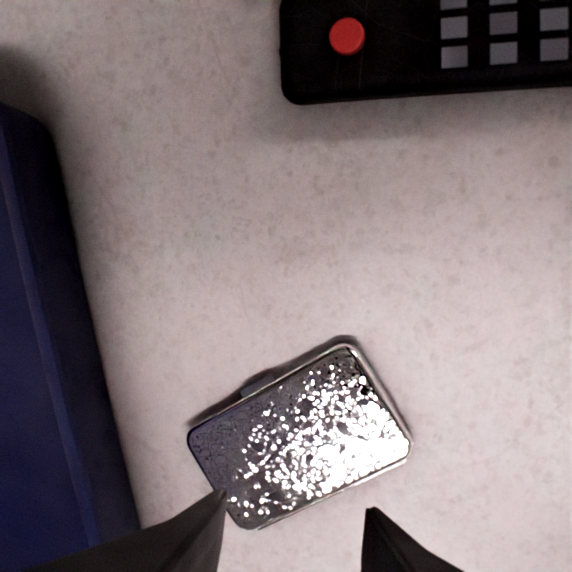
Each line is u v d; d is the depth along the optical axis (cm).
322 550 28.0
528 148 23.2
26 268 24.5
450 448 25.7
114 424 29.5
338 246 25.9
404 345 25.6
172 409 29.2
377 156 24.9
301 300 26.6
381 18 22.2
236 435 27.2
